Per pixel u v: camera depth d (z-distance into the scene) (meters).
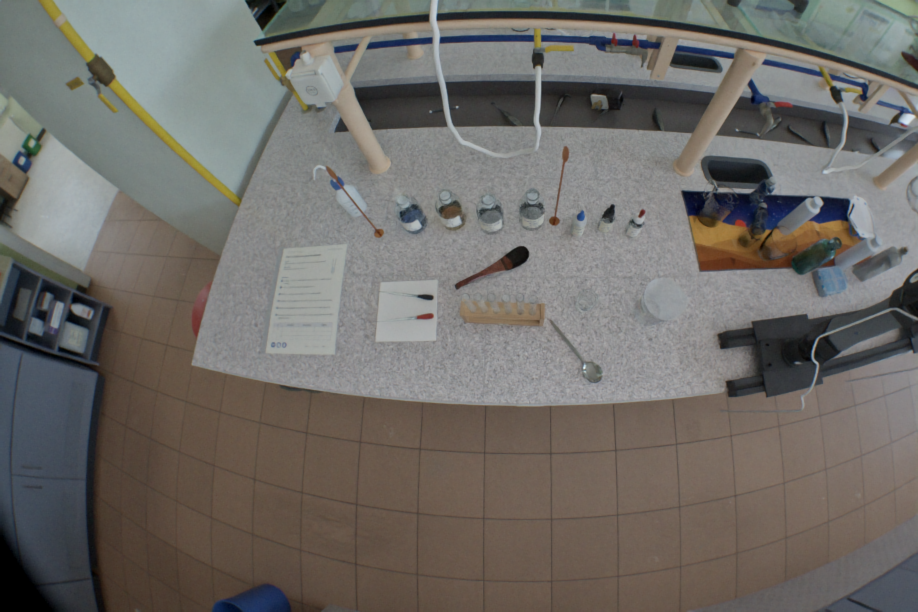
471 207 0.924
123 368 1.362
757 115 1.276
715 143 1.055
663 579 1.088
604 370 0.736
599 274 0.842
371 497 1.248
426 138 1.037
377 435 1.382
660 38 0.911
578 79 1.204
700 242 0.885
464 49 1.256
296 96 1.040
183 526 1.015
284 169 0.983
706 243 0.884
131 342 1.448
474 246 0.871
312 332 0.754
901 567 0.690
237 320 0.755
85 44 0.351
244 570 0.979
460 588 1.077
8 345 0.624
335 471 1.288
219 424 1.318
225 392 1.400
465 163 0.992
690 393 0.709
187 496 1.103
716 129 0.808
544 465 1.350
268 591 0.907
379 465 1.319
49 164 2.239
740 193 0.963
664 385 0.719
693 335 0.771
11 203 1.956
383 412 1.432
